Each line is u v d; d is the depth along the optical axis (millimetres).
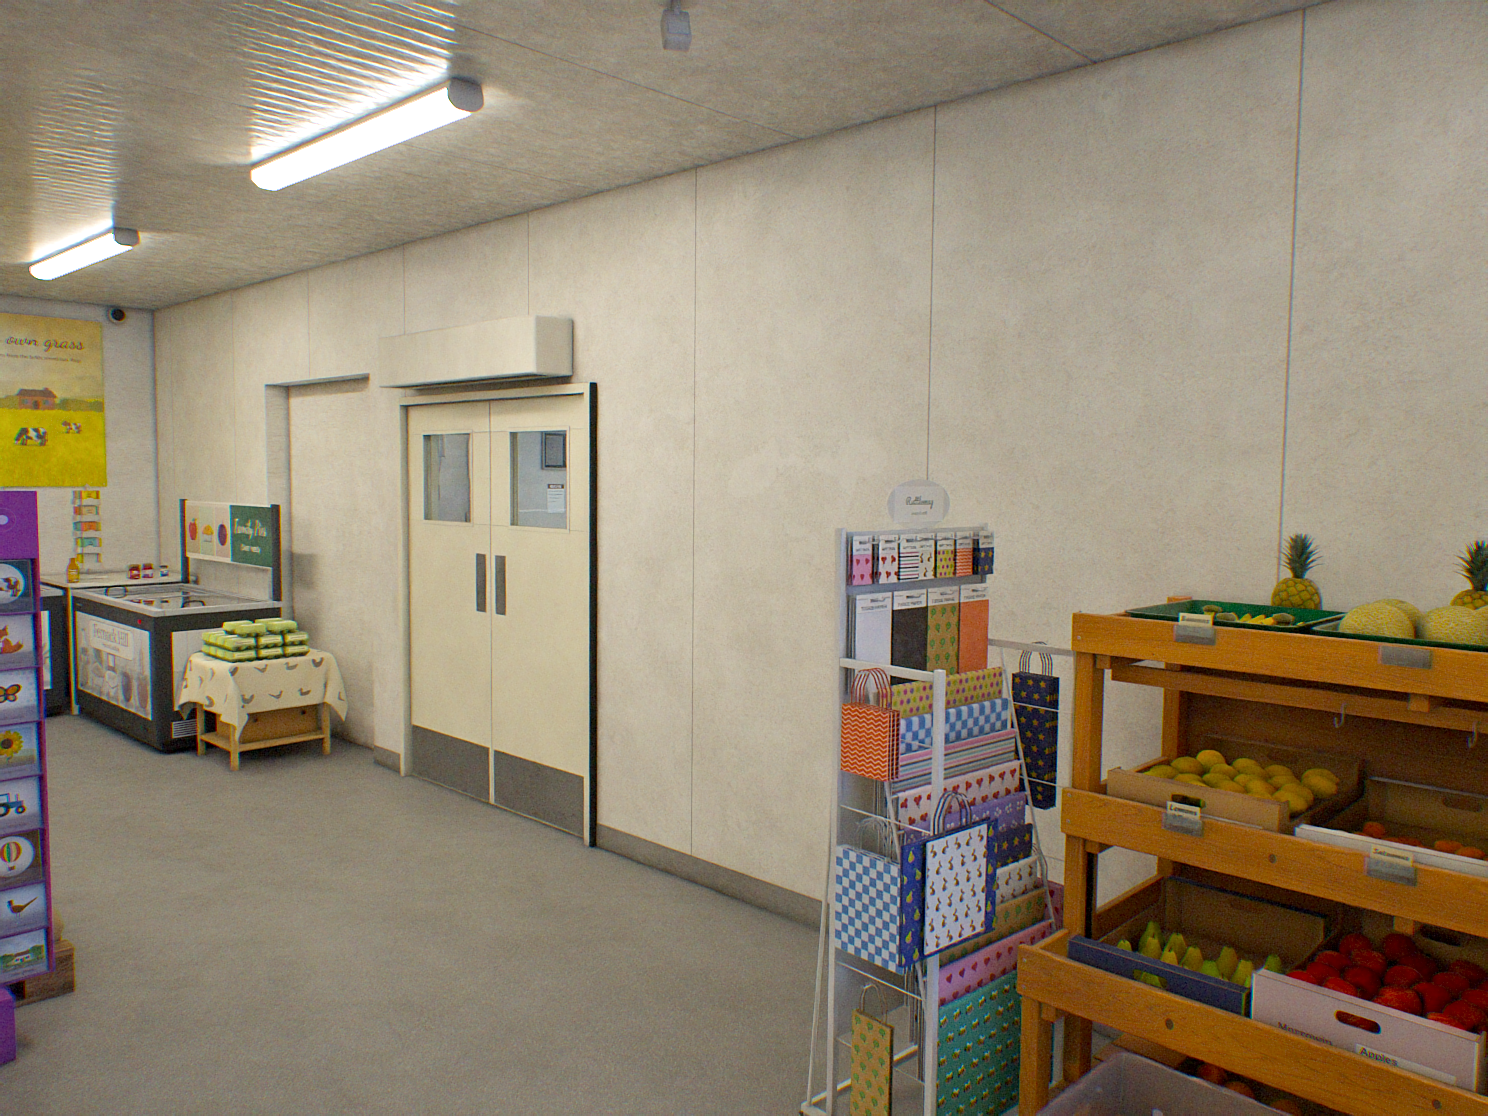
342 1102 3081
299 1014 3576
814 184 4143
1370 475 2908
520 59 3383
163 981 3798
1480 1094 2058
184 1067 3253
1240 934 2945
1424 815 2808
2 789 3333
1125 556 3378
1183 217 3211
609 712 5113
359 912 4407
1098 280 3397
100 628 7384
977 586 3087
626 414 4936
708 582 4627
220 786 6140
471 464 5817
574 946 4110
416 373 5717
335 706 6761
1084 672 2803
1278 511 3069
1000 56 3322
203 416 8210
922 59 3352
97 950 4037
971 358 3715
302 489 7508
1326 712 2964
